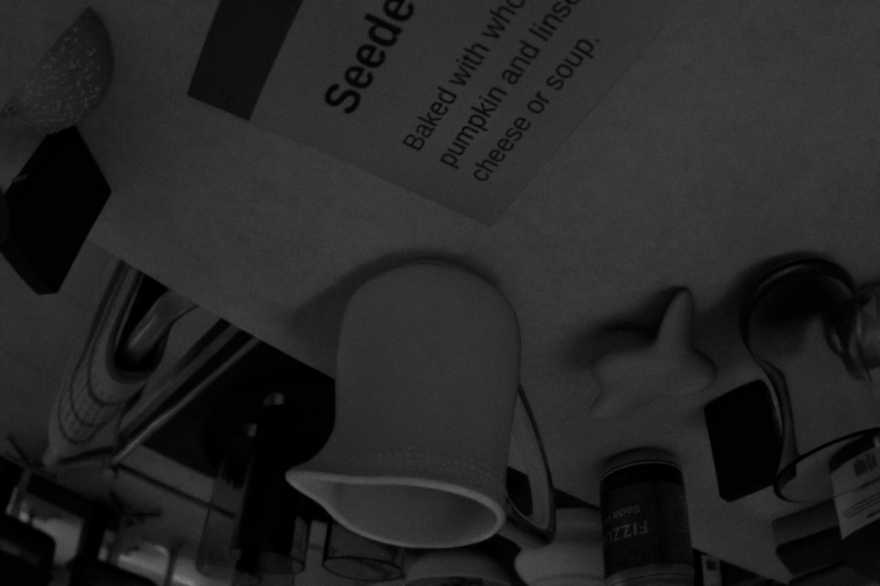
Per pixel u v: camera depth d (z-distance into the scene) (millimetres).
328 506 213
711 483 415
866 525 334
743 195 228
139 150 224
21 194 185
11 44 185
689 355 258
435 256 261
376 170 225
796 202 228
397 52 190
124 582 2721
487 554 811
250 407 599
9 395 2309
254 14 180
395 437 203
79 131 217
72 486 3024
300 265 269
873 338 255
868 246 242
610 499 363
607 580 339
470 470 201
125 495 2999
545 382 325
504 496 213
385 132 213
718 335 292
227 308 293
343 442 208
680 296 260
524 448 261
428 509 246
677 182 226
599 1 173
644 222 242
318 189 237
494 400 223
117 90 204
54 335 1936
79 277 1700
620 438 367
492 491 204
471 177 225
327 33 185
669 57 188
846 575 608
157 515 3068
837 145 206
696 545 514
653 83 196
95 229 257
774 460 285
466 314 232
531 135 211
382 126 211
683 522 343
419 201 240
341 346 242
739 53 184
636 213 239
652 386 259
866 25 168
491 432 216
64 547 4136
